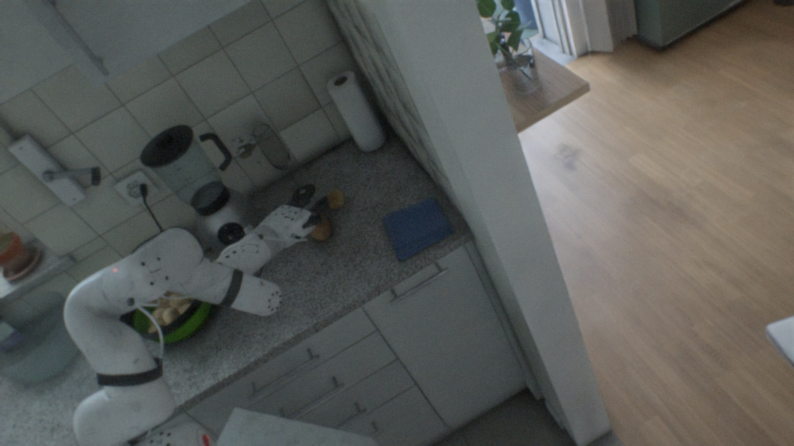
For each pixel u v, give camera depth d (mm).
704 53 2990
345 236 1635
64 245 1792
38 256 1828
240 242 1338
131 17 1220
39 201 1694
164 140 1539
